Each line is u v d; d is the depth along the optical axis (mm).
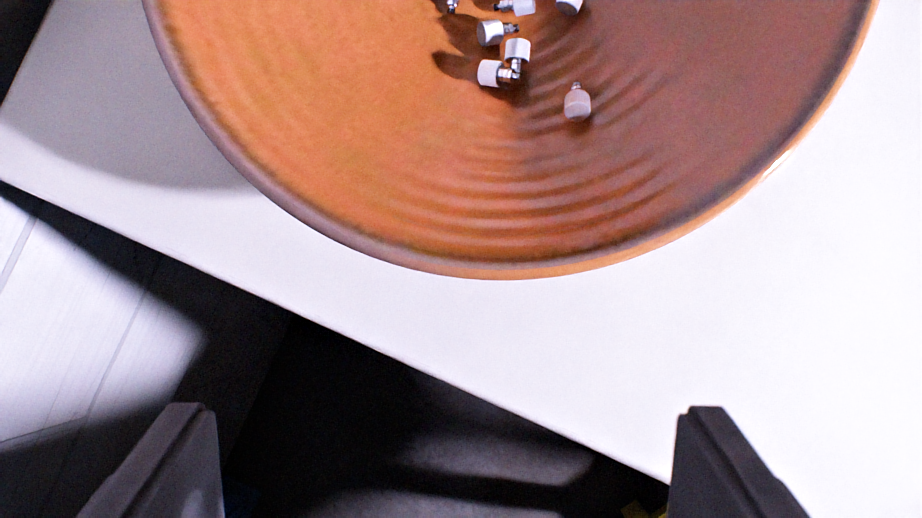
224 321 905
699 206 276
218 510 134
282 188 279
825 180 347
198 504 123
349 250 351
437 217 292
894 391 342
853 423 342
